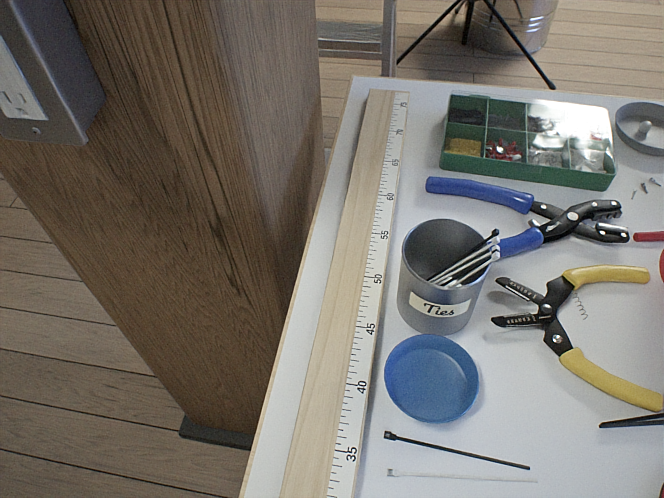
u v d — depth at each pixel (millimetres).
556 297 423
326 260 468
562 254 462
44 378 1207
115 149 433
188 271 575
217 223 492
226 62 348
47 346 1261
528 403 377
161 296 636
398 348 394
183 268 571
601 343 405
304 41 546
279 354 411
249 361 751
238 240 508
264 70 420
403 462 355
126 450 1094
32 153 457
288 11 470
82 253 586
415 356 403
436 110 600
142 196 479
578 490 338
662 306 424
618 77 1884
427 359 401
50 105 335
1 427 1133
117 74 368
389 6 988
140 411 1149
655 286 436
